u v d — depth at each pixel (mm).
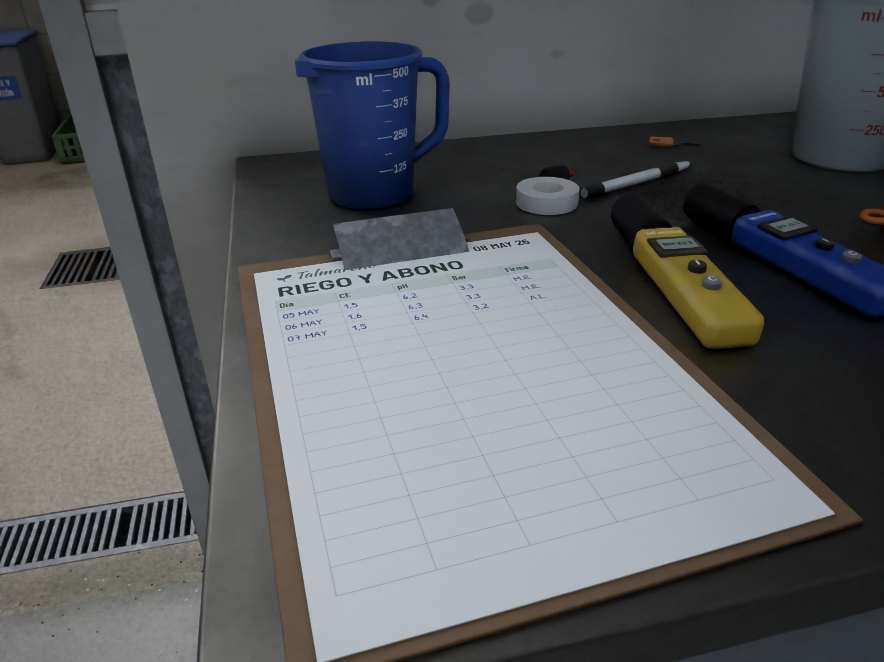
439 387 351
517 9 688
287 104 685
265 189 615
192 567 1301
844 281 414
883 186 598
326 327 403
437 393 347
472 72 710
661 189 599
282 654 231
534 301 425
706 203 507
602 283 446
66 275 2376
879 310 400
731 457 303
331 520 276
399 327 402
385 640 230
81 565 1308
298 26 651
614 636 237
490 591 246
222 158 698
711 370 367
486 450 310
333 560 259
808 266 435
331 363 371
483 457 306
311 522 275
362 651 227
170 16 622
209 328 794
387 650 228
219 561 264
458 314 413
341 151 539
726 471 296
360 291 440
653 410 332
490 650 231
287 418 332
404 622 236
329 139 539
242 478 303
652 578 251
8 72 3216
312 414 334
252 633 238
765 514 274
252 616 243
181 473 1167
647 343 383
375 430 323
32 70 3365
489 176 634
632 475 295
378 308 421
